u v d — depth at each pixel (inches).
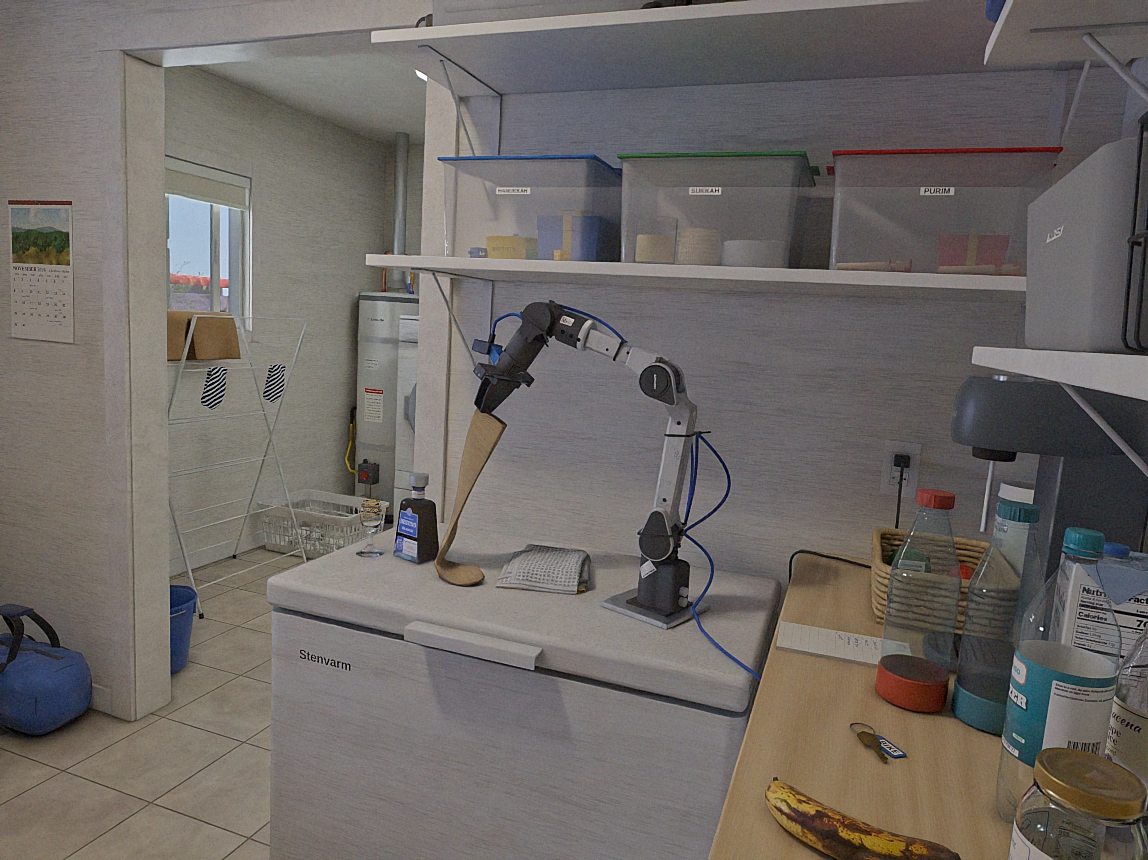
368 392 184.19
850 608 52.03
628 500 71.09
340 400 191.73
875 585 49.76
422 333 76.10
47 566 100.12
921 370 61.26
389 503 186.93
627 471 70.82
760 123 63.51
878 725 36.43
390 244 201.03
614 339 53.59
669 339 68.12
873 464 63.28
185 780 85.84
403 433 170.32
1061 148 45.59
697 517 68.97
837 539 64.93
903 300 61.17
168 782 85.30
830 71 59.34
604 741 48.40
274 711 57.83
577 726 48.96
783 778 31.58
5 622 97.21
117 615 95.61
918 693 37.66
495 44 58.06
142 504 94.70
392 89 147.66
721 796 46.10
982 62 55.48
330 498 178.08
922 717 37.48
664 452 52.88
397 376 182.89
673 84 64.91
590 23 53.32
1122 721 29.62
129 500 93.14
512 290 72.90
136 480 93.53
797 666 42.37
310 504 179.95
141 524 94.87
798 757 33.22
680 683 46.04
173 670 109.69
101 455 94.47
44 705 90.27
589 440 71.81
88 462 95.39
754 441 66.48
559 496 73.50
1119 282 21.73
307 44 79.63
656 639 49.72
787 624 47.86
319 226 177.66
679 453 52.44
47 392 96.61
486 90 69.47
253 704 102.96
